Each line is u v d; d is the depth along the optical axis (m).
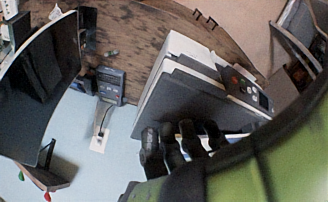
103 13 0.228
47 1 0.131
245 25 0.764
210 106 0.200
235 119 0.234
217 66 0.277
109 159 0.404
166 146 0.086
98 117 0.481
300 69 0.747
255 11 0.629
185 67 0.191
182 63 0.192
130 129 0.520
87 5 0.200
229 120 0.239
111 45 0.310
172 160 0.078
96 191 0.303
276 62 0.967
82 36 0.211
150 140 0.077
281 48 0.808
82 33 0.207
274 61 0.966
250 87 0.234
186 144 0.092
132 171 0.416
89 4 0.199
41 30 0.083
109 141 0.447
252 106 0.229
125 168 0.412
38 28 0.199
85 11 0.212
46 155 0.266
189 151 0.088
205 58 0.233
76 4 0.188
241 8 0.653
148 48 0.318
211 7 0.712
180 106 0.207
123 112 0.552
